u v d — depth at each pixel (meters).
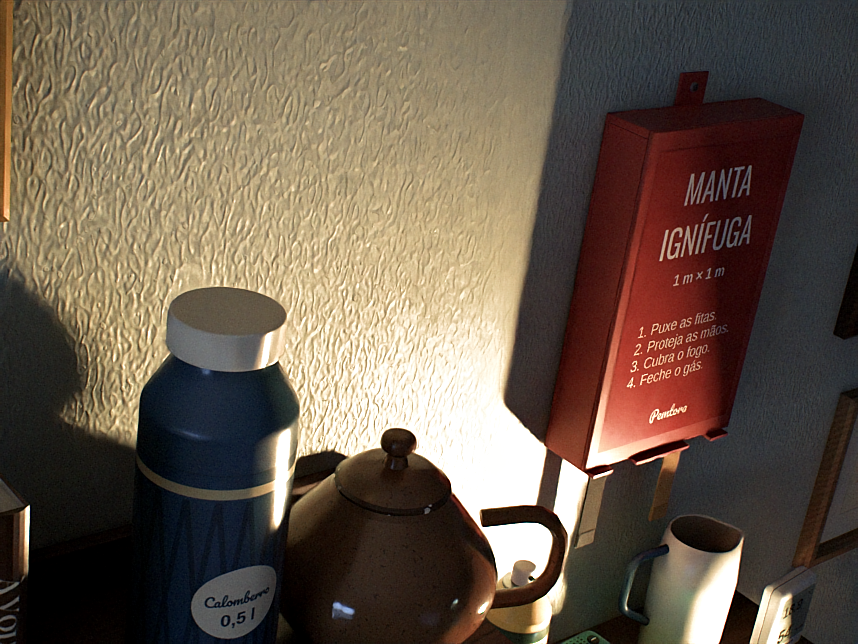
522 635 1.044
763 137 1.046
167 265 0.816
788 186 1.175
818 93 1.149
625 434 1.086
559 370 1.077
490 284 0.994
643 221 0.997
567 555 1.188
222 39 0.779
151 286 0.815
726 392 1.152
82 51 0.729
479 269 0.981
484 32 0.897
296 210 0.859
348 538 0.788
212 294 0.700
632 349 1.048
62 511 0.839
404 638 0.780
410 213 0.919
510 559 1.139
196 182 0.806
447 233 0.948
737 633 1.272
